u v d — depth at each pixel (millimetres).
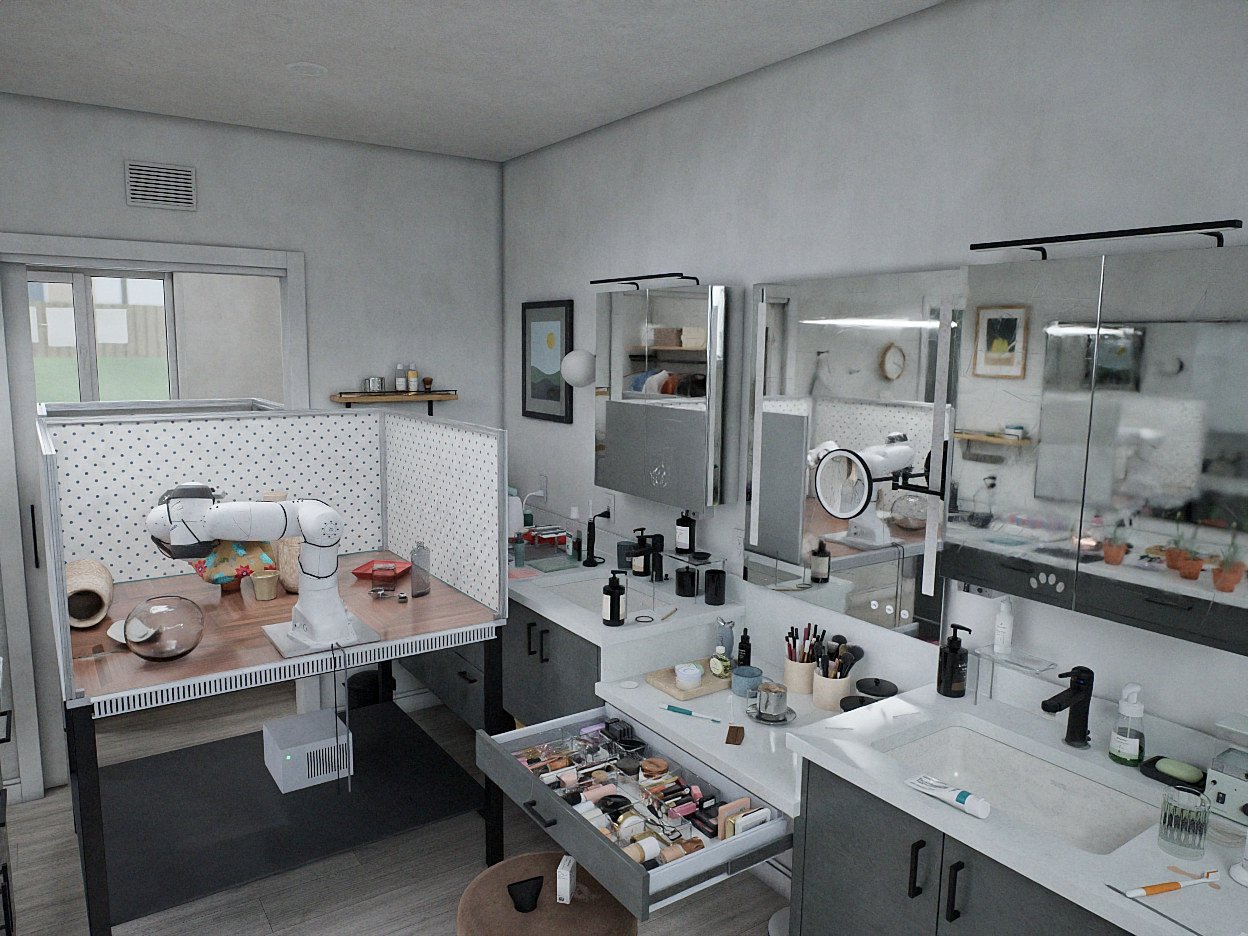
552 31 2335
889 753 1899
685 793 2121
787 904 2728
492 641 2746
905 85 2199
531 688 2942
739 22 2250
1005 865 1494
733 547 2861
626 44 2429
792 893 1943
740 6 2144
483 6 2167
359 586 3083
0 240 3001
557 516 3810
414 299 3888
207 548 2359
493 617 2741
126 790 2904
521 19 2251
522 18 2244
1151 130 1729
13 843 2984
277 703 4183
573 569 3242
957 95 2080
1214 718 1705
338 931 2571
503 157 3940
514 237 3992
